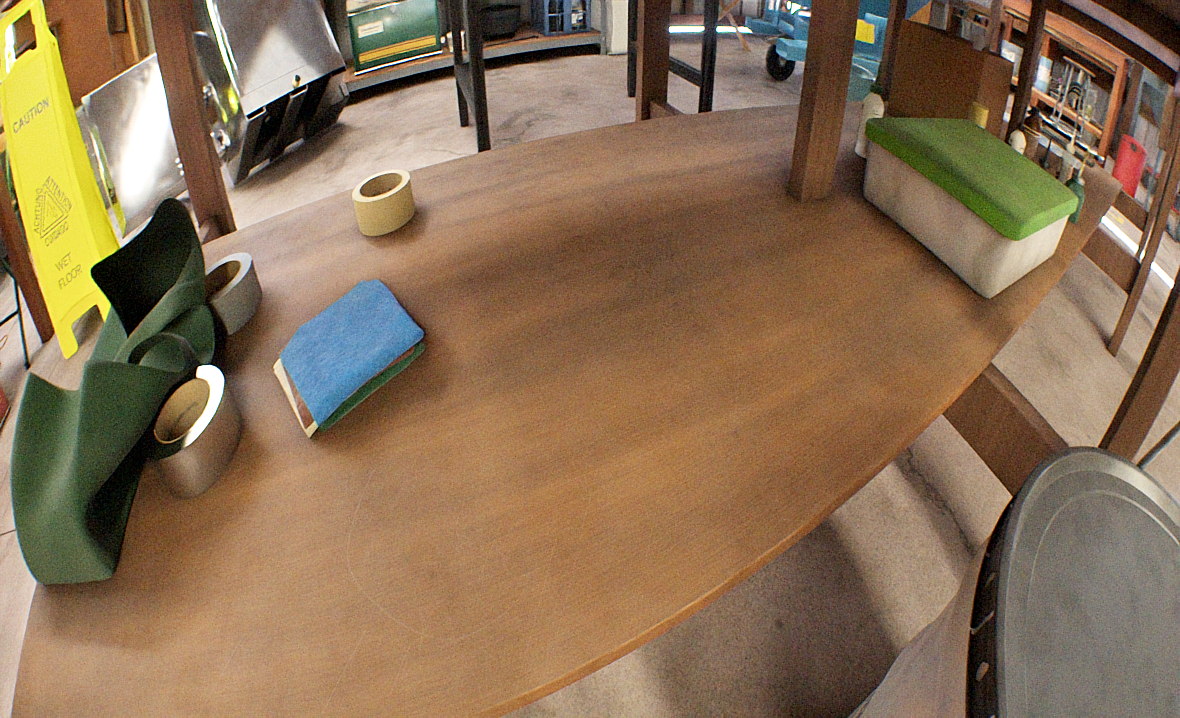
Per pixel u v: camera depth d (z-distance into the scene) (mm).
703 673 508
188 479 324
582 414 431
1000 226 500
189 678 222
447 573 319
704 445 405
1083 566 153
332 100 1889
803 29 2118
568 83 2354
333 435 403
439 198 752
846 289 572
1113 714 95
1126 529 157
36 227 686
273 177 1662
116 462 270
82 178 889
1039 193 575
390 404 434
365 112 2199
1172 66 810
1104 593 138
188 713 204
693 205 726
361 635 278
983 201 522
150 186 1289
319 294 565
